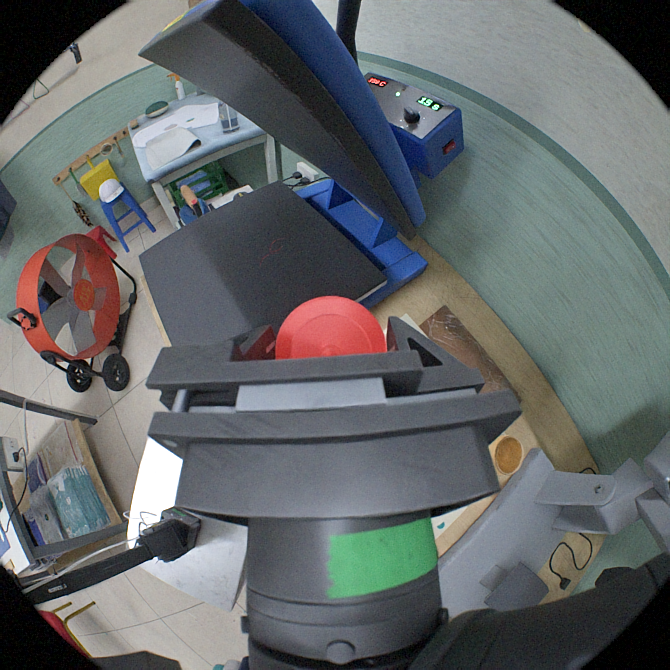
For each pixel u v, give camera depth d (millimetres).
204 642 627
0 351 979
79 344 912
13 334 1070
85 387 1028
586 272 329
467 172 425
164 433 55
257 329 116
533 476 393
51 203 834
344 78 98
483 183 414
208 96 939
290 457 56
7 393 423
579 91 134
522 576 231
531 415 488
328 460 55
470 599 294
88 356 920
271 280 423
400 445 56
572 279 365
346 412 59
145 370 1180
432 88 331
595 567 312
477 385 91
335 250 459
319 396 66
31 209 706
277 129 259
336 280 435
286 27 55
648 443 283
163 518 443
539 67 153
